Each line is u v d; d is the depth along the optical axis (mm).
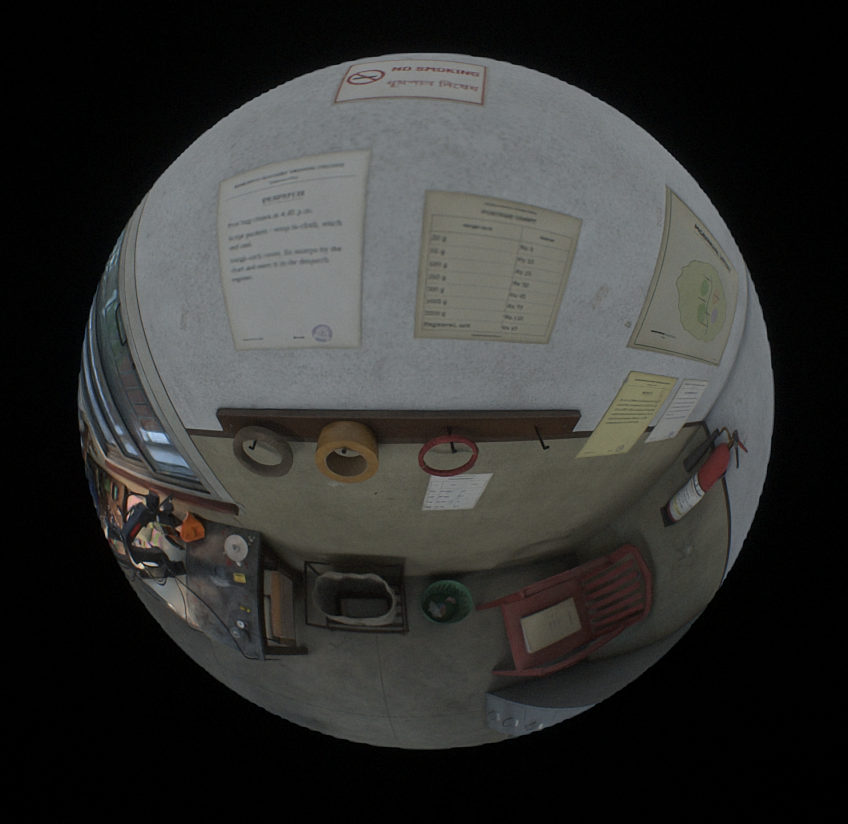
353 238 345
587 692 389
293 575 1353
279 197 283
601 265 381
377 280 393
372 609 1344
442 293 414
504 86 164
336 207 310
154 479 751
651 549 955
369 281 393
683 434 783
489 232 351
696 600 397
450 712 903
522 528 1095
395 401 556
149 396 473
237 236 307
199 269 324
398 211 326
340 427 536
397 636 1351
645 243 339
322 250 351
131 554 374
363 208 317
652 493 1051
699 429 784
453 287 408
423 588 1588
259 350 449
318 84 132
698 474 676
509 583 1626
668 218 286
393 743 462
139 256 241
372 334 454
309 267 365
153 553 575
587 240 353
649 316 445
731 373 570
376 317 434
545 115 202
